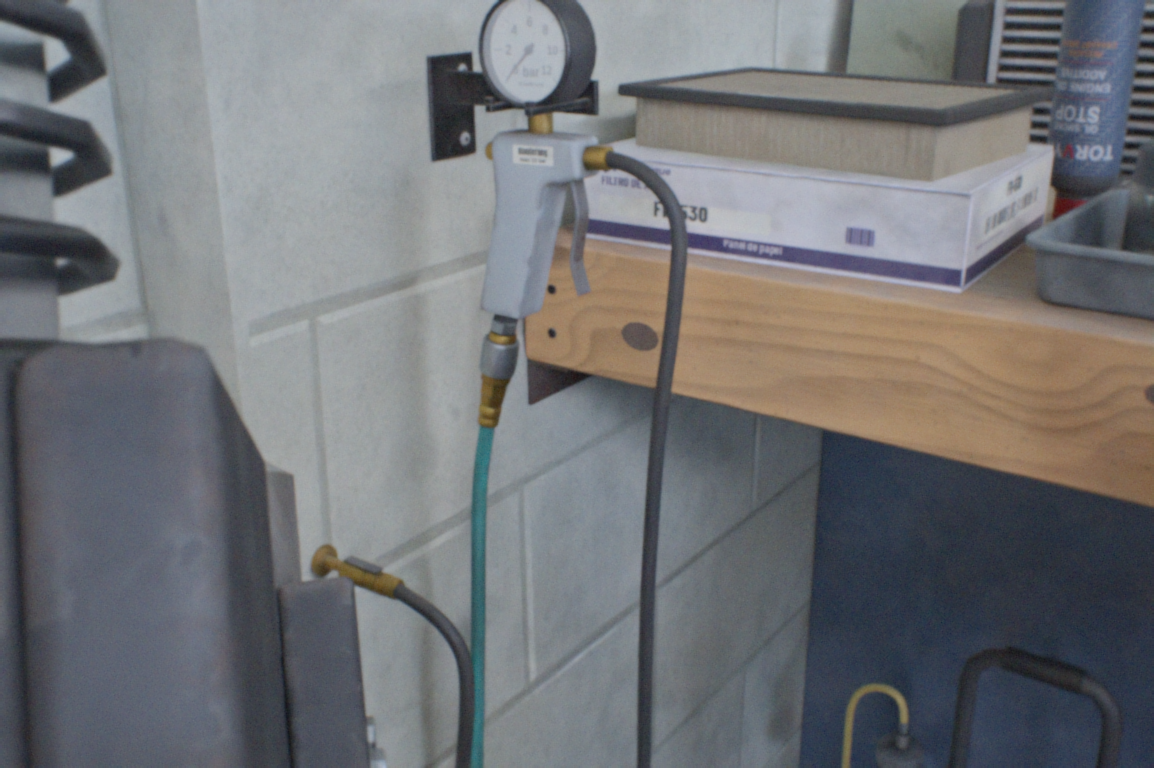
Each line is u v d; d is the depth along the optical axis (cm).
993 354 70.9
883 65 124.1
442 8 78.3
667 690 126.8
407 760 91.6
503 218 73.8
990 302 72.6
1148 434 66.9
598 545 108.9
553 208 73.2
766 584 143.5
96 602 12.3
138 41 66.9
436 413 86.1
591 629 110.9
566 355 90.6
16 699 12.2
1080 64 88.7
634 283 84.9
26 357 15.3
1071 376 68.5
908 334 73.7
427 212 81.1
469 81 78.2
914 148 75.3
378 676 86.7
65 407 12.6
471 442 90.2
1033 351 69.4
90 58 18.2
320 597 34.2
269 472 40.5
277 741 18.2
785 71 97.7
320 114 71.6
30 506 12.5
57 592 12.3
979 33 109.1
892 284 76.6
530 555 100.1
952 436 73.9
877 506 146.7
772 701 153.0
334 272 75.1
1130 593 131.1
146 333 73.9
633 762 123.6
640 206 85.9
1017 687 142.5
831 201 77.6
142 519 12.6
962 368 72.2
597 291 87.0
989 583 140.8
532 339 92.1
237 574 13.5
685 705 131.3
